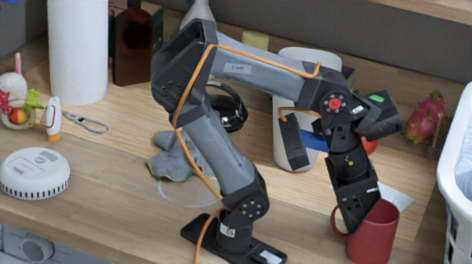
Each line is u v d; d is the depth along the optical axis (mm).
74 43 1756
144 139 1743
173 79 1236
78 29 1739
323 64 1727
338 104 1290
